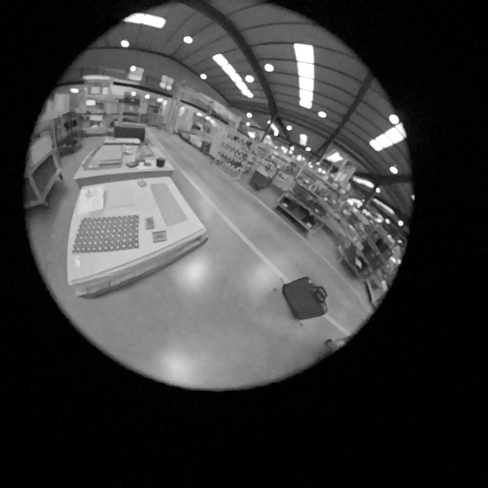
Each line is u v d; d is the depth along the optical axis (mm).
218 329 349
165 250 511
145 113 4646
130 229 482
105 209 478
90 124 1448
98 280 214
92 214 396
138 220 553
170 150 2729
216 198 1583
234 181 2530
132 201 641
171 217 719
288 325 371
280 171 3414
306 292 469
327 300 531
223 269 739
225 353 205
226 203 1574
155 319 294
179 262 663
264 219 1606
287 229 1614
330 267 1059
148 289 424
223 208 1439
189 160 2576
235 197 1851
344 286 682
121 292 320
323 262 1136
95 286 203
